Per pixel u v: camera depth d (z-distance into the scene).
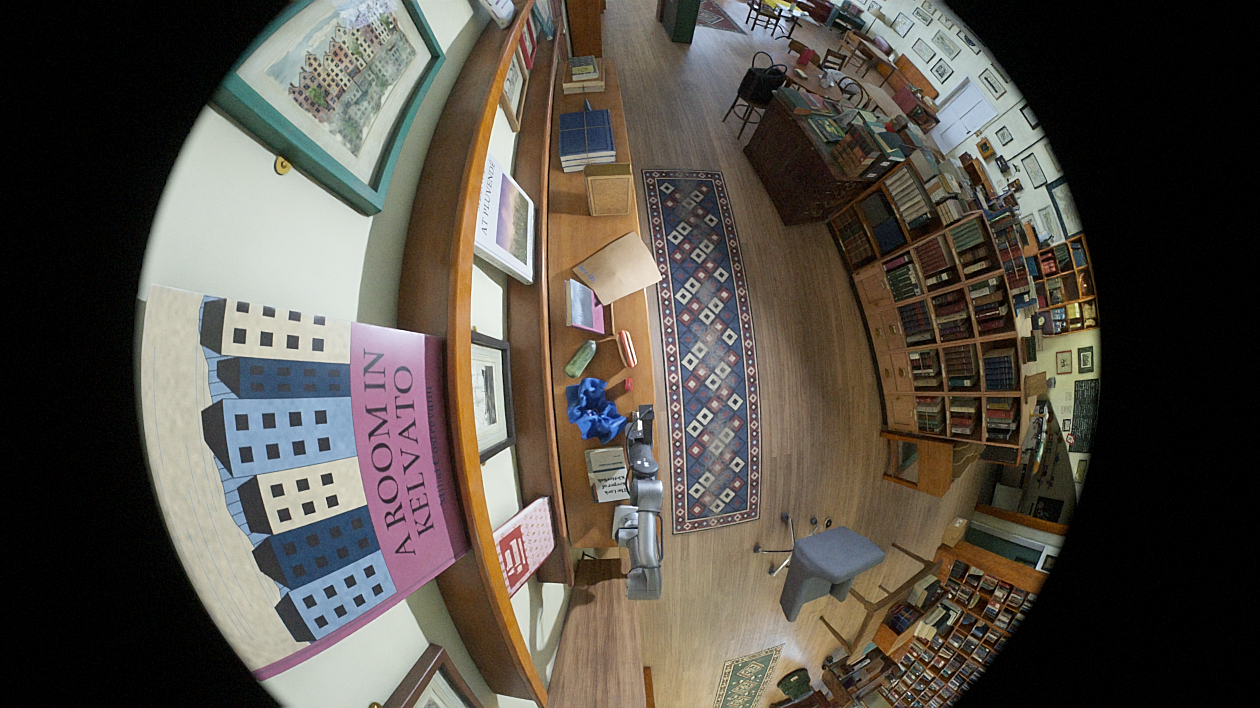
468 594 0.254
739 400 1.947
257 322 0.082
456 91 0.307
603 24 2.315
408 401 0.219
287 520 0.081
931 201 0.966
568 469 0.998
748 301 1.997
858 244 1.757
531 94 0.721
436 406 0.255
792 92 1.266
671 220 2.043
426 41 0.182
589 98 1.120
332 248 0.171
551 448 0.625
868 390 1.946
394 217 0.259
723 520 1.884
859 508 1.867
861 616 1.737
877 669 1.010
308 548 0.088
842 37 2.516
